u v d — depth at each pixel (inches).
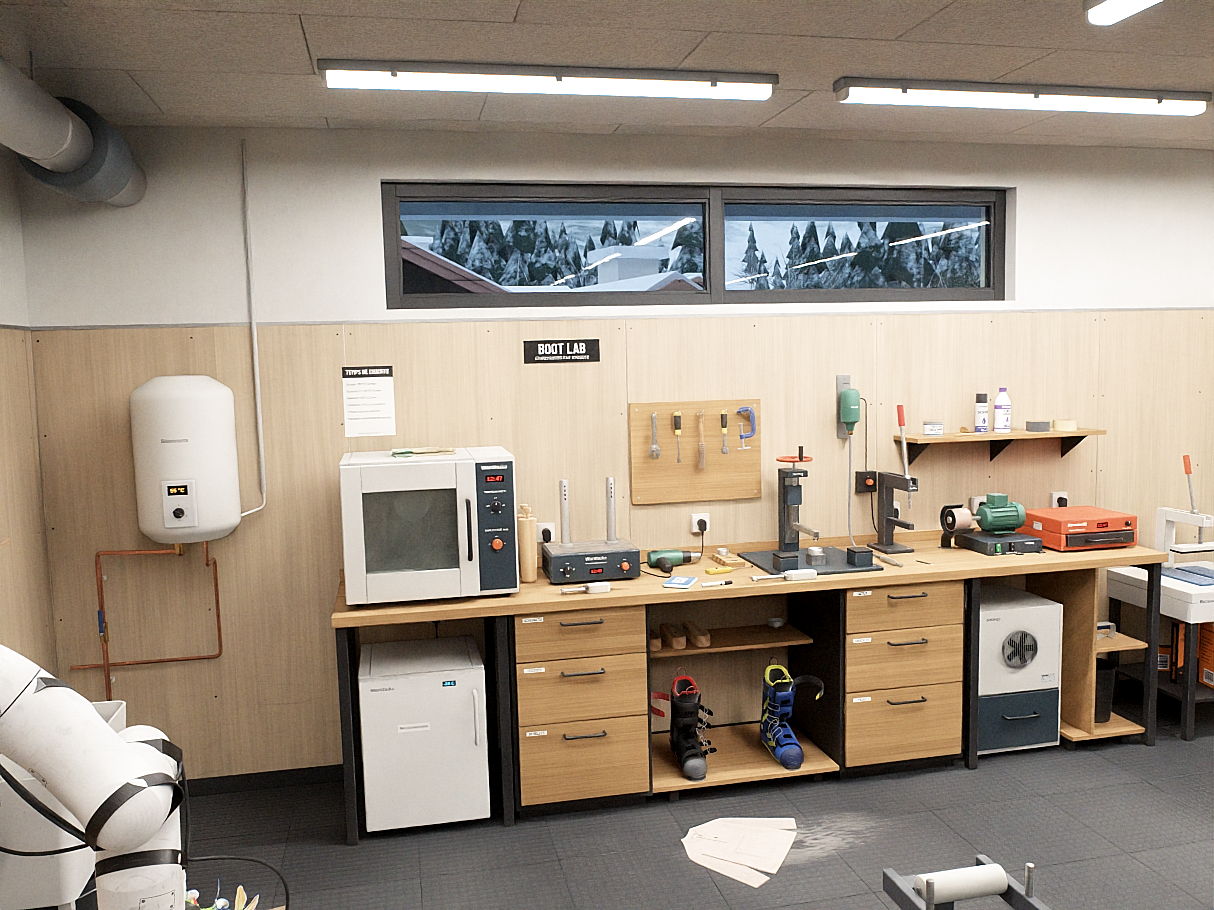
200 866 143.87
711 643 173.52
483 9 108.51
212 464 149.81
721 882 136.23
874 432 187.25
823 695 171.32
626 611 154.79
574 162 170.78
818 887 134.23
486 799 153.35
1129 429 198.89
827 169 180.42
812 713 176.33
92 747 50.66
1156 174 194.75
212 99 141.83
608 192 175.85
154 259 158.31
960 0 109.11
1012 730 174.12
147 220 157.54
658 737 180.69
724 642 173.91
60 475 158.40
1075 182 191.18
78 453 158.65
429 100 146.01
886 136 178.52
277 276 162.46
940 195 189.14
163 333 159.63
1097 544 176.39
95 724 51.59
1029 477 195.12
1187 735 179.38
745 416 180.81
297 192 161.87
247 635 166.83
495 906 131.65
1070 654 180.37
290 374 164.33
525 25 114.14
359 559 146.65
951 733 168.98
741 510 183.15
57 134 115.49
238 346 162.22
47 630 157.03
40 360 156.20
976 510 191.99
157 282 158.72
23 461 150.32
